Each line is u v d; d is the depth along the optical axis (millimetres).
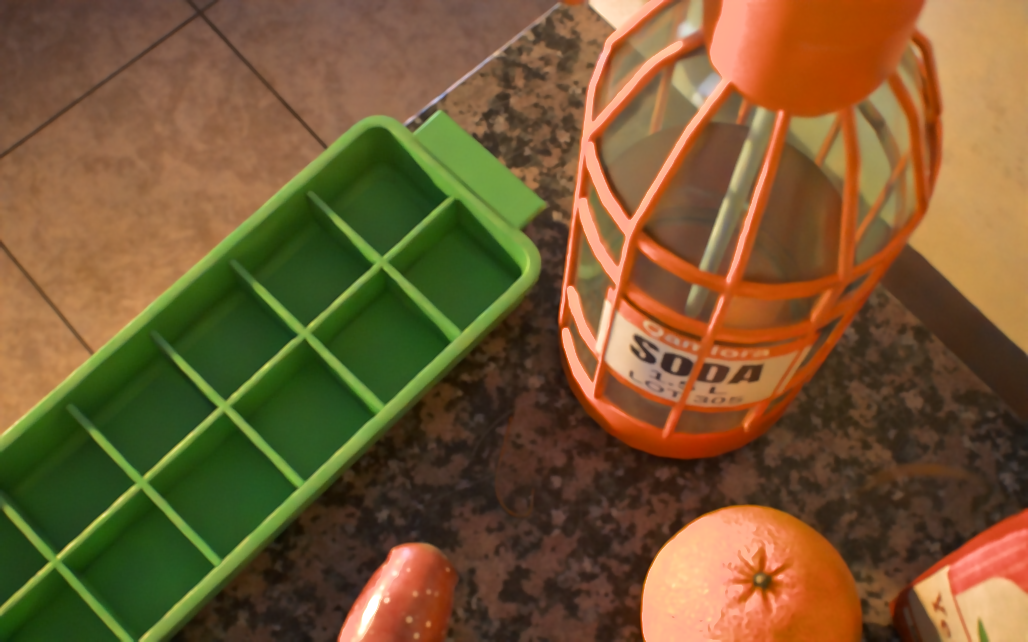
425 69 1591
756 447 562
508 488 556
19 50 1599
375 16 1613
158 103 1576
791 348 431
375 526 551
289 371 560
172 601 539
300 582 544
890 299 583
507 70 618
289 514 519
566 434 564
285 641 537
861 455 561
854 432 564
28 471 551
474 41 1602
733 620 467
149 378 567
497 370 572
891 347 576
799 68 321
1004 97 492
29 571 543
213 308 574
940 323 636
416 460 560
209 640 537
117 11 1615
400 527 551
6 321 1491
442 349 572
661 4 371
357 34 1605
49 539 547
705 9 339
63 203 1536
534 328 578
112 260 1514
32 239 1522
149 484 528
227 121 1569
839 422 565
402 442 563
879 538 550
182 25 1609
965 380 571
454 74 1588
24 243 1521
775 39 315
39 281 1506
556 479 558
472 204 561
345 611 540
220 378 568
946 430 564
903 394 569
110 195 1539
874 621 539
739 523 487
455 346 540
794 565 475
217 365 570
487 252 583
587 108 399
